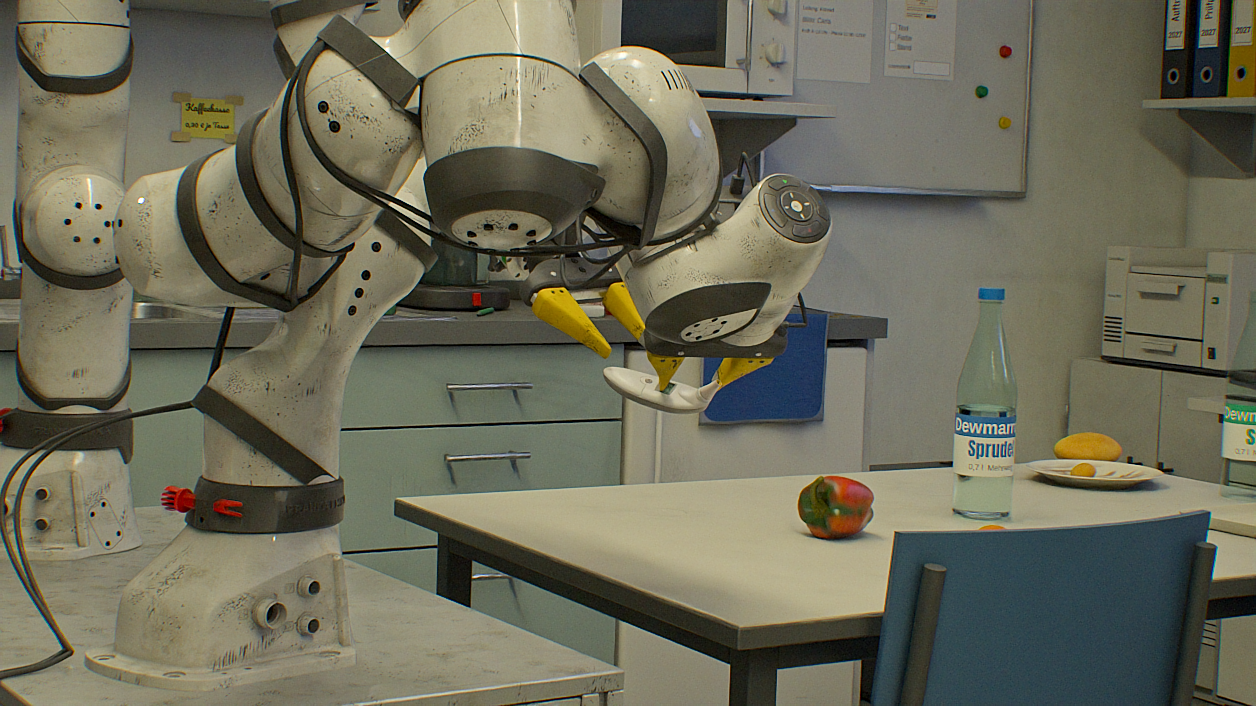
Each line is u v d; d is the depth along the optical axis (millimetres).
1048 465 2958
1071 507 2653
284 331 1611
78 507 1990
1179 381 4669
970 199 4856
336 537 1616
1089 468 2883
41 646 1615
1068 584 1941
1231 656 4190
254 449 1571
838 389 3973
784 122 4247
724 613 1916
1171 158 5185
